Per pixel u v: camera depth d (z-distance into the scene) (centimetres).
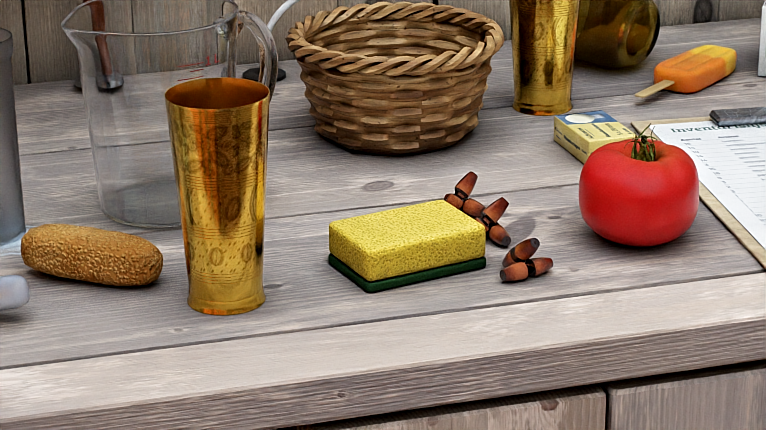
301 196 139.5
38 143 151.5
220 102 120.2
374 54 157.7
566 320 118.3
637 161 127.1
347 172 144.3
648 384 119.1
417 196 139.3
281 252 129.3
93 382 110.9
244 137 115.0
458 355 113.9
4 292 117.3
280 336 116.6
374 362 113.0
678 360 118.3
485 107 159.2
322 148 149.6
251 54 173.0
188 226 118.0
